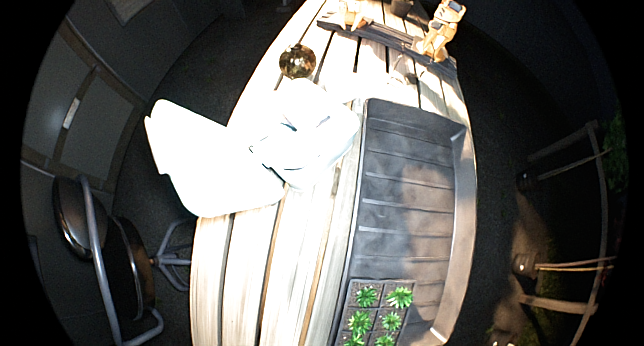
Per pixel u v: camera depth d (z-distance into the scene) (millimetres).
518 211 1094
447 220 336
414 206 343
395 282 250
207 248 313
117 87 810
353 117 315
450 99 434
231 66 1453
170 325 757
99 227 149
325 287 302
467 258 266
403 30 534
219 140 276
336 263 316
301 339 658
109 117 829
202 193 106
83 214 106
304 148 238
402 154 373
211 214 120
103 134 795
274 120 251
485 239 1037
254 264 310
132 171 1136
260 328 667
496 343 551
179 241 1003
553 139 1473
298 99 249
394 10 548
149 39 939
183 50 1597
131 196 1066
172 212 1060
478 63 1689
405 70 455
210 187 172
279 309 285
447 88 447
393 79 440
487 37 2069
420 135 390
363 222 335
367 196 349
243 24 1723
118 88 829
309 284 303
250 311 280
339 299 243
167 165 103
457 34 1914
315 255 320
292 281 304
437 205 345
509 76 1760
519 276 888
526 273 707
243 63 1459
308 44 476
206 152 223
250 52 1510
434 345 203
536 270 647
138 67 995
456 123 342
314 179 328
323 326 276
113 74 678
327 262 316
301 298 294
